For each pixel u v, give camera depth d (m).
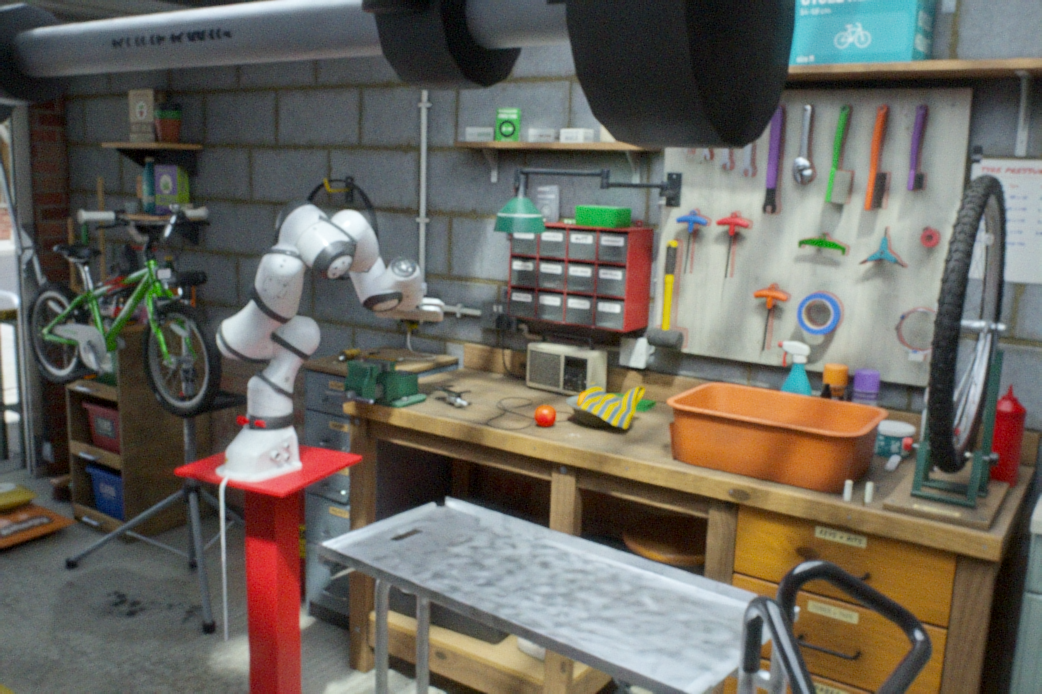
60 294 3.450
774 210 2.586
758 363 2.753
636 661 1.343
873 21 2.263
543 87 3.043
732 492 2.181
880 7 2.249
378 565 1.642
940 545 1.934
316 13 0.365
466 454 2.660
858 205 2.499
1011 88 2.294
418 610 1.851
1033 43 2.255
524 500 3.295
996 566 1.938
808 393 2.579
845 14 2.300
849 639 2.091
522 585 1.581
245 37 0.390
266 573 2.471
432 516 1.883
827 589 2.105
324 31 0.364
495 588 1.566
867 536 2.040
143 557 3.825
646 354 2.928
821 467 2.102
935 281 2.414
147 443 3.969
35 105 4.447
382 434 2.834
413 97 3.347
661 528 2.647
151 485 4.010
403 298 2.631
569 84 2.988
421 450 3.264
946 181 2.369
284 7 0.378
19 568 3.675
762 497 2.141
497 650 2.762
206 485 4.254
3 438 4.961
